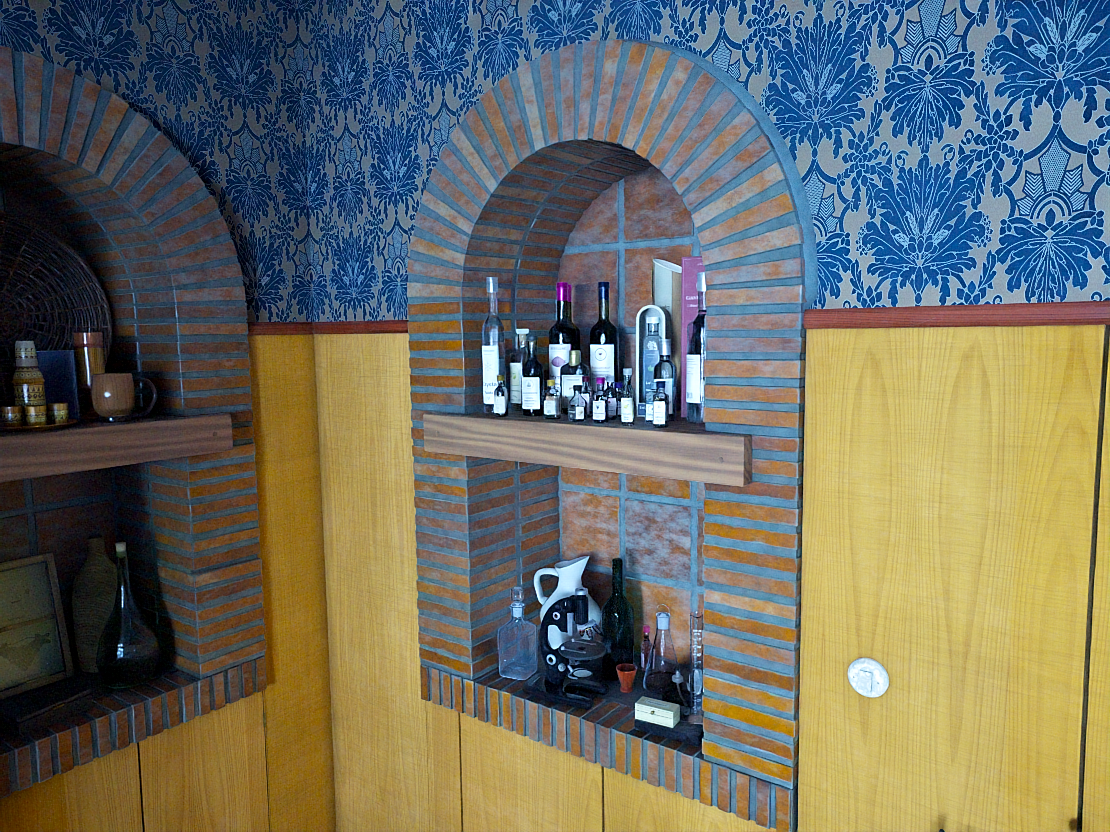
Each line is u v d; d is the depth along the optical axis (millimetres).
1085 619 1354
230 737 2358
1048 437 1358
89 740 2027
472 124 2005
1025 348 1365
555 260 2362
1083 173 1310
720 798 1775
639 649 2348
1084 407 1324
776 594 1653
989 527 1424
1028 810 1436
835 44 1515
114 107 1988
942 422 1452
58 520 2314
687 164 1676
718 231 1647
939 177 1432
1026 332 1362
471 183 2029
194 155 2192
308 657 2556
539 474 2390
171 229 2112
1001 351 1386
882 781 1583
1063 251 1335
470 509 2161
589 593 2438
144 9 2072
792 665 1645
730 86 1623
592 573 2424
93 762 2061
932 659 1504
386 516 2382
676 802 1873
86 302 2290
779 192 1567
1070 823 1400
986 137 1384
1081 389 1324
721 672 1745
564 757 2063
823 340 1563
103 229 2189
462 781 2299
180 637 2297
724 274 1647
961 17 1390
